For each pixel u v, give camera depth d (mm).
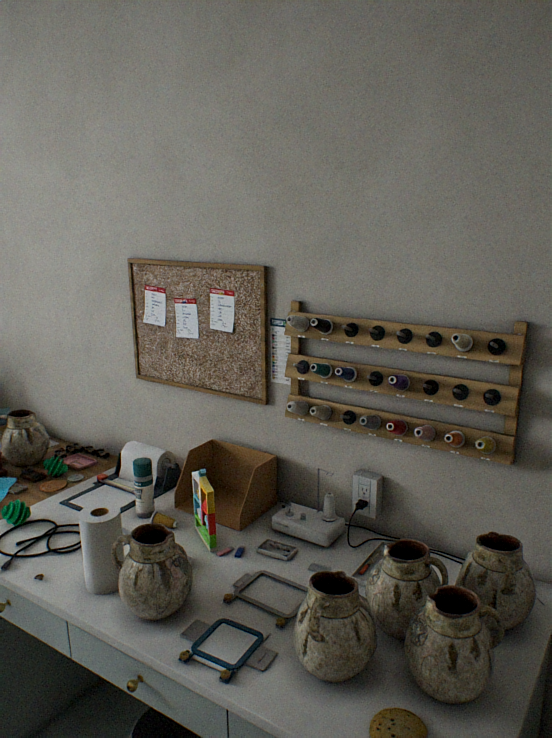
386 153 1504
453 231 1458
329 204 1622
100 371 2306
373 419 1608
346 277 1643
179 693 1281
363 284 1620
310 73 1567
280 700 1169
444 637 1118
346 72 1514
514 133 1336
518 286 1404
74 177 2142
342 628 1160
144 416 2226
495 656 1278
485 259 1431
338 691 1189
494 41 1317
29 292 2439
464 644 1109
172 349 2053
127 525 1813
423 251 1509
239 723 1194
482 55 1336
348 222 1603
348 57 1502
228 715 1207
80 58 1997
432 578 1304
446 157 1427
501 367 1468
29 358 2543
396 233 1537
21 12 2101
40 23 2062
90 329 2283
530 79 1295
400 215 1521
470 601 1177
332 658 1156
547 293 1373
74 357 2375
